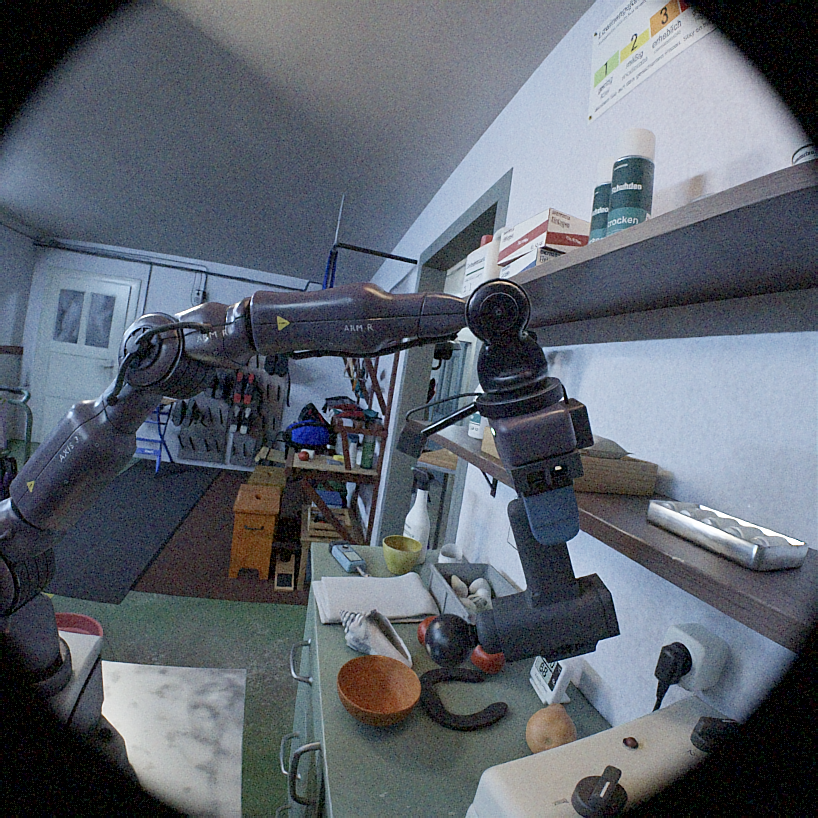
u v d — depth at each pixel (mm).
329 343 338
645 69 692
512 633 336
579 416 323
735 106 500
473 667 687
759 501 433
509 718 570
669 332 605
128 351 332
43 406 4256
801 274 370
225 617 2036
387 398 2477
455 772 462
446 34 1079
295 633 2021
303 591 2437
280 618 2126
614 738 259
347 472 2376
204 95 1502
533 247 733
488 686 640
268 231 3220
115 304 4387
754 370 464
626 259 450
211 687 655
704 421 525
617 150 543
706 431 520
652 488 548
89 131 1818
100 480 365
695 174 577
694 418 542
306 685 883
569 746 252
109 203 2926
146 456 4587
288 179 2224
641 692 533
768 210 277
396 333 334
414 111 1476
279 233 3235
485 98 1338
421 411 2262
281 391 4840
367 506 2727
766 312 455
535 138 1119
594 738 260
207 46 1215
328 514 2404
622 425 676
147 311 4506
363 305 323
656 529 383
